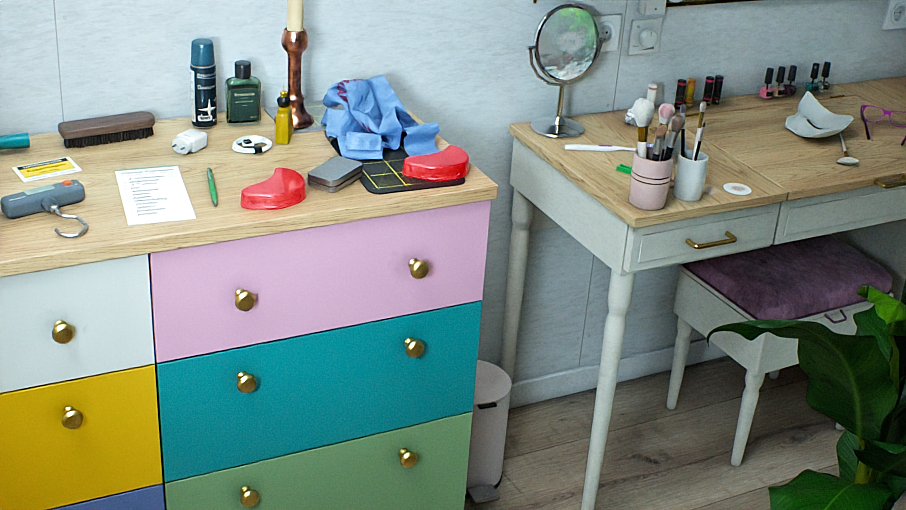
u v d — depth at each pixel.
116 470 2.006
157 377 1.965
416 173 2.077
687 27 2.731
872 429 1.939
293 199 1.961
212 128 2.221
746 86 2.894
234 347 2.003
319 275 2.015
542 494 2.720
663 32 2.707
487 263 2.777
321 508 2.252
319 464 2.201
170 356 1.954
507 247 2.783
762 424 3.016
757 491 2.777
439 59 2.477
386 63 2.426
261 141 2.150
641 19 2.655
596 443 2.544
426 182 2.068
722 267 2.764
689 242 2.332
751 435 2.972
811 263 2.790
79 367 1.887
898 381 1.913
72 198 1.905
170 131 2.197
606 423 2.521
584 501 2.625
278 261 1.967
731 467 2.852
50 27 2.089
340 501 2.266
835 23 2.935
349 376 2.141
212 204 1.946
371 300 2.087
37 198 1.865
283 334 2.036
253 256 1.941
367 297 2.081
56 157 2.066
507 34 2.524
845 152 2.577
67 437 1.934
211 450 2.076
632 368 3.140
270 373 2.060
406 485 2.324
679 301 2.905
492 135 2.623
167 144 2.144
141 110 2.236
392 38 2.406
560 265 2.881
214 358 1.995
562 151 2.496
